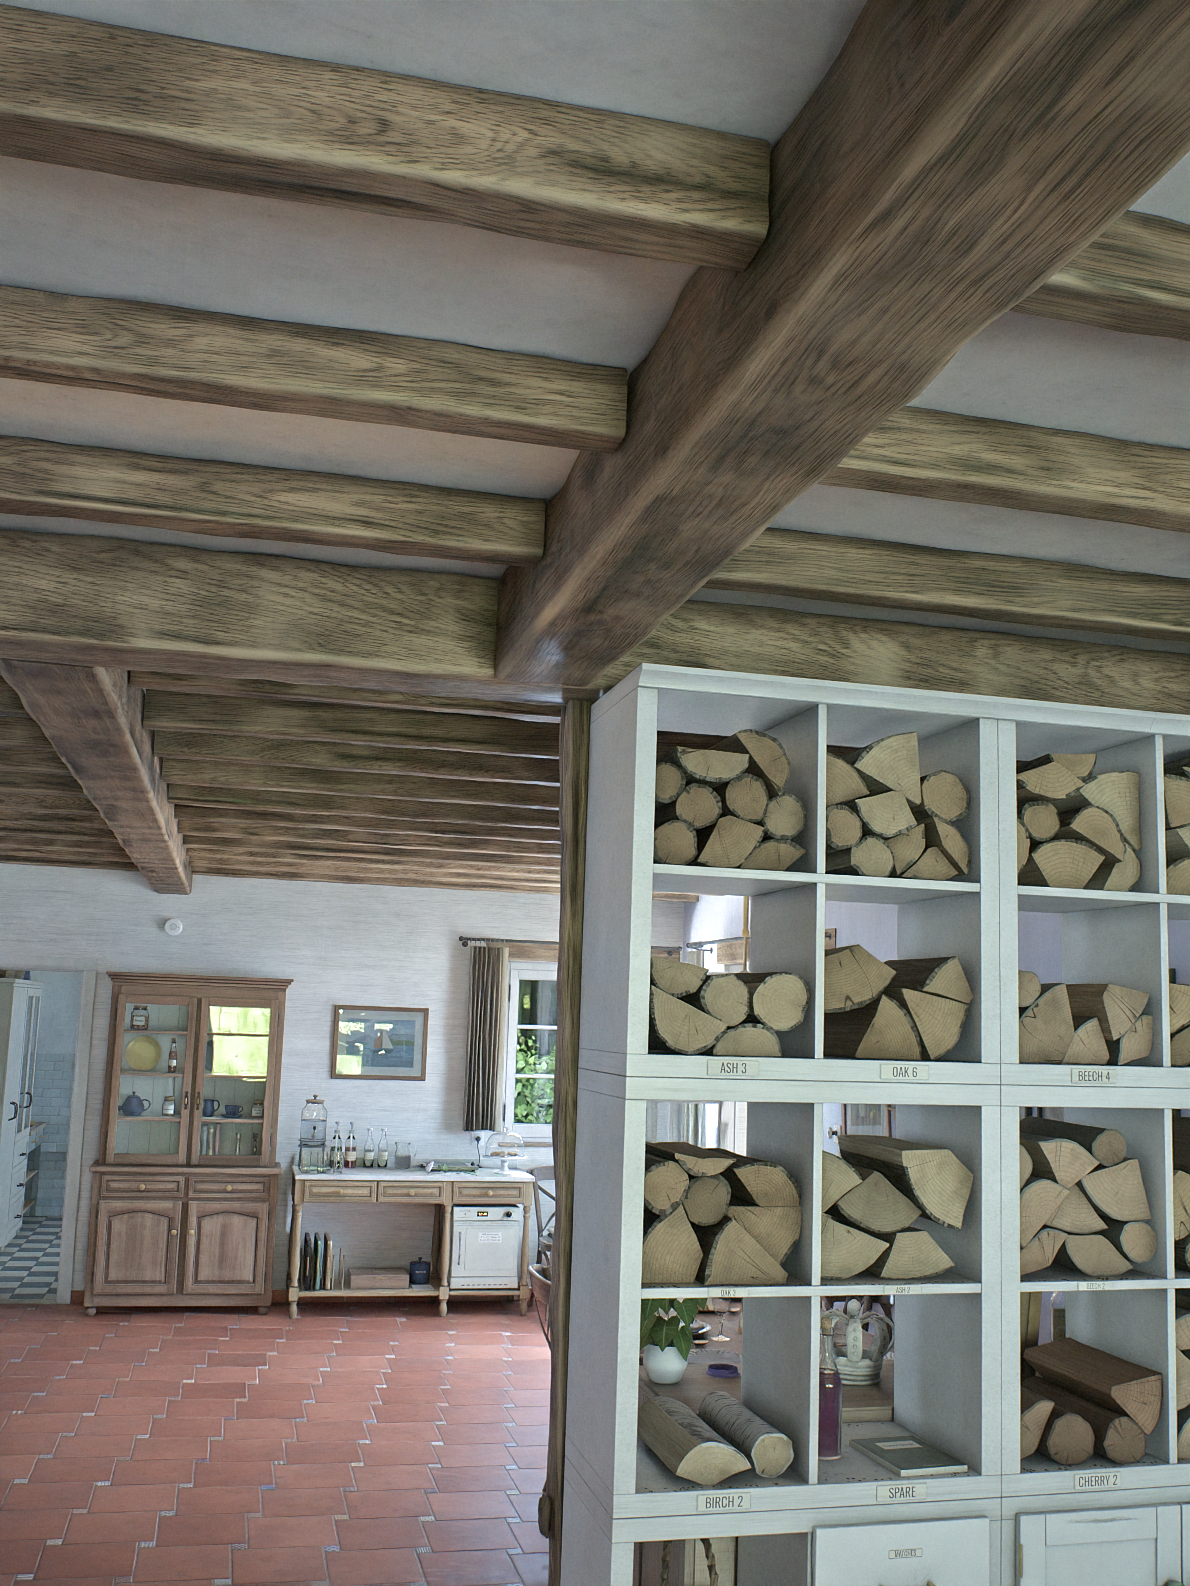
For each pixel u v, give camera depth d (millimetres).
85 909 9192
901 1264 2824
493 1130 9534
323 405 1962
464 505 2537
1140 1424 2867
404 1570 4803
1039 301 1611
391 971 9604
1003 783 2970
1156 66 1033
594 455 2240
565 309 1894
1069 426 2202
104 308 1872
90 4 1330
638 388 1997
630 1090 2690
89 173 1610
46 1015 12583
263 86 1369
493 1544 5075
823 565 2694
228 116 1356
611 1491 2590
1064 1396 3035
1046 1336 5354
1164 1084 2962
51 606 2828
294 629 2935
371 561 2993
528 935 9862
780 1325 2862
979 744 2971
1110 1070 2933
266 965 9415
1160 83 1050
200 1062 8896
